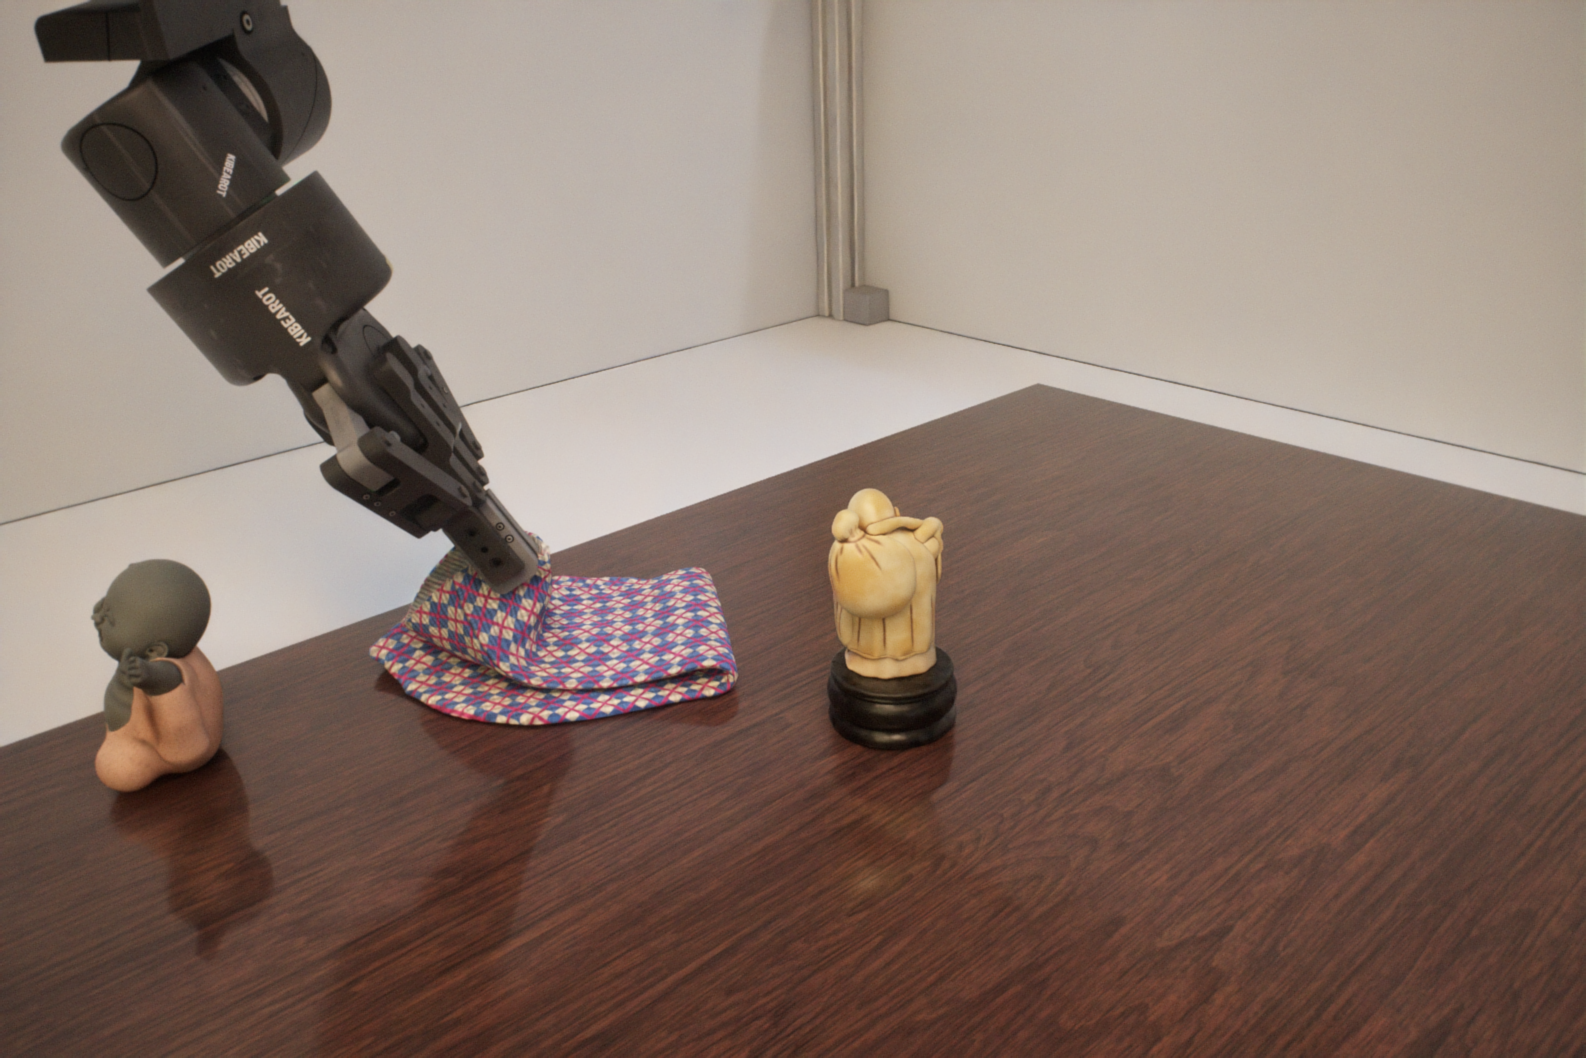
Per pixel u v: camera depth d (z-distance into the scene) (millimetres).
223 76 478
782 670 561
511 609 543
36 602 647
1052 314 989
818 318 1130
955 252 1043
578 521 723
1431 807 458
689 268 1030
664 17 952
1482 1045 357
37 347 732
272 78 489
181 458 802
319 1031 375
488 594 543
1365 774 477
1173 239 895
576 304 967
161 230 451
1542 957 388
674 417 888
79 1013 384
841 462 796
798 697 540
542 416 899
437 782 490
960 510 720
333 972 397
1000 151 982
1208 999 376
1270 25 803
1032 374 957
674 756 501
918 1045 363
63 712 547
